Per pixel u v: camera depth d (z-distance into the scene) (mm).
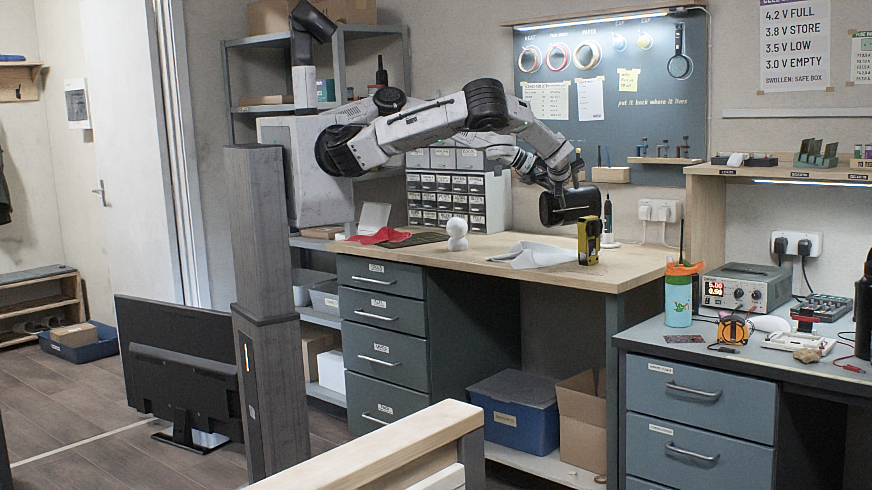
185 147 3666
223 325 3254
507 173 3172
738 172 2261
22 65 5046
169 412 3536
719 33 2522
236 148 2111
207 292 3820
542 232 3122
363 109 2531
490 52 3163
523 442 2835
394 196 3678
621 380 2195
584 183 2964
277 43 3650
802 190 2427
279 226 2116
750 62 2470
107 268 5018
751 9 2440
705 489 2052
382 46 3571
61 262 5469
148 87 3713
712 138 2597
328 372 3658
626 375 2163
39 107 5265
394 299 2934
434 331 2883
